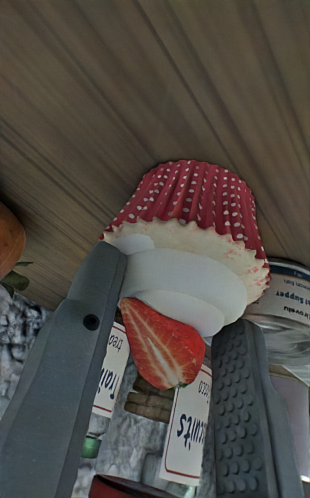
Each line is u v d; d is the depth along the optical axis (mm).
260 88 90
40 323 344
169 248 99
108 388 254
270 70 85
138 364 108
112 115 110
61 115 116
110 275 86
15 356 318
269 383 99
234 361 108
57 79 103
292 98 90
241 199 115
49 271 248
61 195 158
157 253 97
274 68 85
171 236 95
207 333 105
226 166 117
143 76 95
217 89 93
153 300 98
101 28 87
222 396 104
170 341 95
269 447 84
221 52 84
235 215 104
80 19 86
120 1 80
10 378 310
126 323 106
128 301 101
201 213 99
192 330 98
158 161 123
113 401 260
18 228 166
